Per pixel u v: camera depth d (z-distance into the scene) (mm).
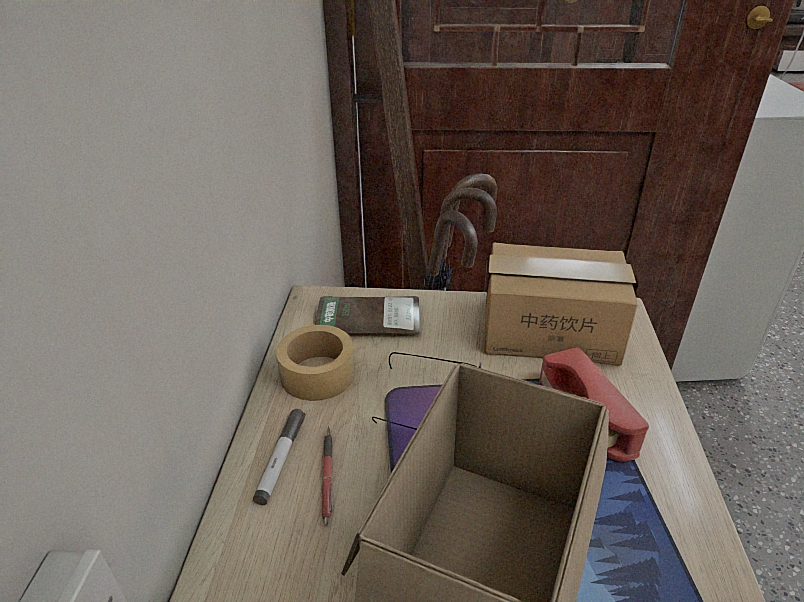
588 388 746
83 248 440
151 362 550
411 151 1299
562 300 822
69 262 424
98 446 469
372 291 1027
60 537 426
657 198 1488
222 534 658
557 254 908
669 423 783
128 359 509
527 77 1335
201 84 637
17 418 378
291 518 674
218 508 685
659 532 651
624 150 1434
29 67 377
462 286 1668
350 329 921
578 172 1464
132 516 526
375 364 878
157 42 539
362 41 1304
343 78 1288
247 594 604
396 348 907
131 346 514
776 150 1528
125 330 503
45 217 397
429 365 876
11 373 371
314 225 1208
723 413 1885
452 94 1362
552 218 1537
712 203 1490
